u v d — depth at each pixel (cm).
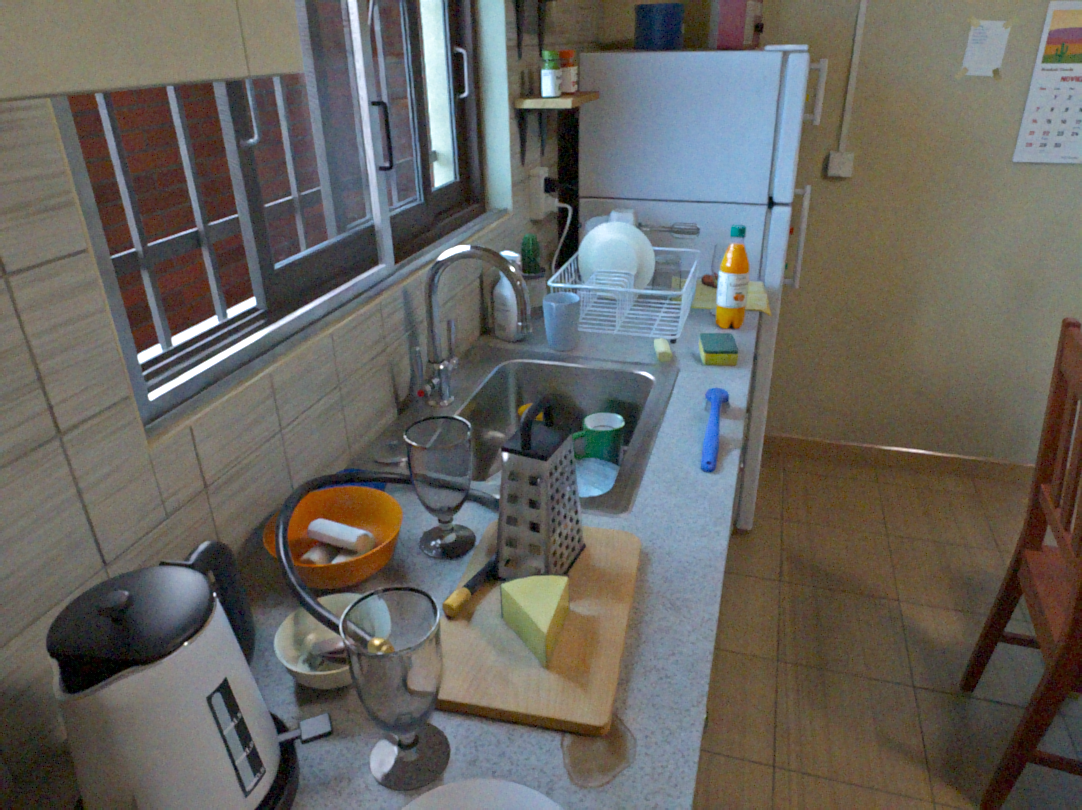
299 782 68.4
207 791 58.5
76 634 54.9
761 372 217.6
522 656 79.8
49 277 66.4
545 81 171.2
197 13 40.3
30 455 66.6
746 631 206.9
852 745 173.0
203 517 89.2
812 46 232.6
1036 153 226.6
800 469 282.8
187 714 56.1
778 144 191.4
